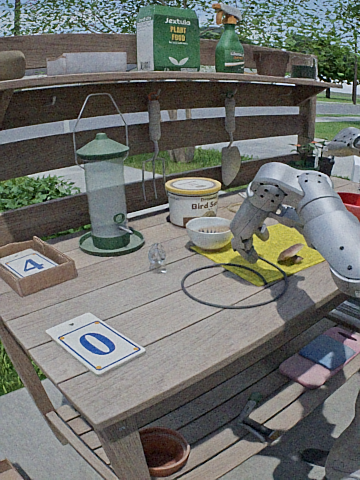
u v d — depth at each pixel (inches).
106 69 24.96
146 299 23.70
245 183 46.65
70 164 31.29
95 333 19.99
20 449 43.55
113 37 27.80
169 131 36.25
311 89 43.35
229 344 19.58
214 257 28.58
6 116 25.79
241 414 40.82
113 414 15.01
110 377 17.24
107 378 17.17
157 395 16.30
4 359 60.06
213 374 20.77
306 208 17.86
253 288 24.76
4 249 27.93
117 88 30.63
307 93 44.06
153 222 35.57
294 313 22.02
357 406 33.16
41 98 26.88
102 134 26.08
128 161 208.43
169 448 35.32
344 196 32.82
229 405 43.37
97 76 23.54
